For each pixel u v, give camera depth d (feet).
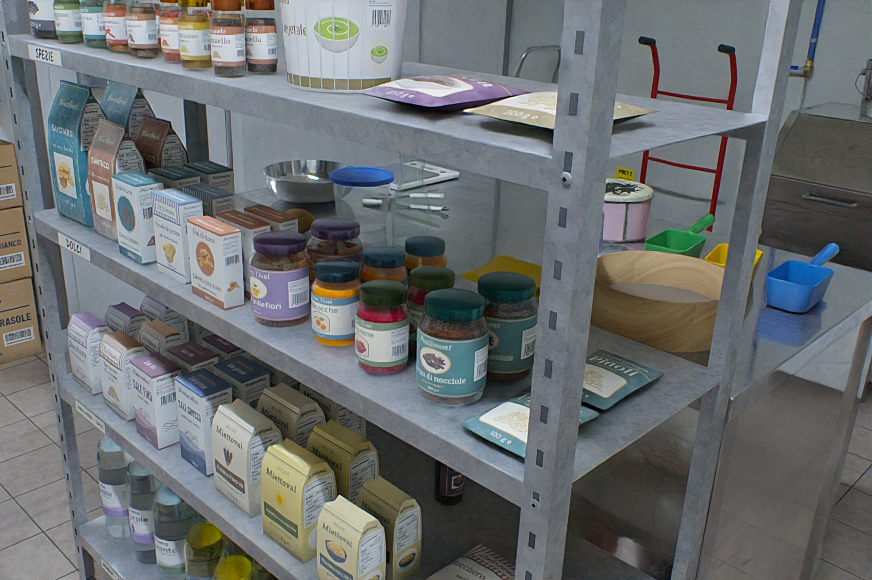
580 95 2.307
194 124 6.180
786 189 9.675
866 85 9.782
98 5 4.518
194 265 4.216
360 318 3.472
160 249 4.510
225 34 3.620
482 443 3.062
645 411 3.325
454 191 6.893
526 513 2.859
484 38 14.102
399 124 2.846
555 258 2.505
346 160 12.279
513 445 2.980
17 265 9.807
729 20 11.879
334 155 12.088
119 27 4.354
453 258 5.345
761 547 4.990
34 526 7.217
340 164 6.736
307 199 6.213
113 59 4.175
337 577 3.958
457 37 13.635
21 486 7.743
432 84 3.046
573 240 2.443
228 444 4.497
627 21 12.985
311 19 3.294
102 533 6.355
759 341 4.313
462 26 13.646
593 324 4.385
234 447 4.463
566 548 4.405
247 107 3.449
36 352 10.229
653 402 3.396
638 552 4.441
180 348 5.300
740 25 11.788
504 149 2.552
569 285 2.493
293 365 3.678
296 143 11.538
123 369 5.286
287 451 4.217
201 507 4.702
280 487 4.166
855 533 7.530
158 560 5.677
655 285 4.833
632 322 4.172
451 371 3.222
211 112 10.801
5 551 6.908
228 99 3.532
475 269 5.086
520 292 3.372
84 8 4.506
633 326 4.175
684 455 4.091
